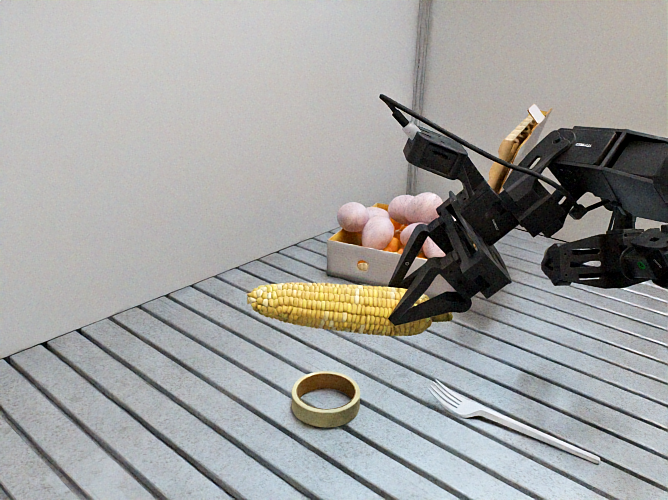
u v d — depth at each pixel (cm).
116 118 91.0
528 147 100.1
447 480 67.2
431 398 80.9
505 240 135.2
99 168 91.1
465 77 140.6
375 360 89.2
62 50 82.3
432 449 71.7
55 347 90.6
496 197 52.1
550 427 75.9
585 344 94.6
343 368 87.1
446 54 142.2
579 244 71.1
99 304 97.4
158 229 102.3
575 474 68.4
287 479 67.7
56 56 81.9
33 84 80.6
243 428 74.5
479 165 144.5
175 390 81.4
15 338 88.2
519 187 50.6
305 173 126.8
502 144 93.7
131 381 83.0
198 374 85.7
